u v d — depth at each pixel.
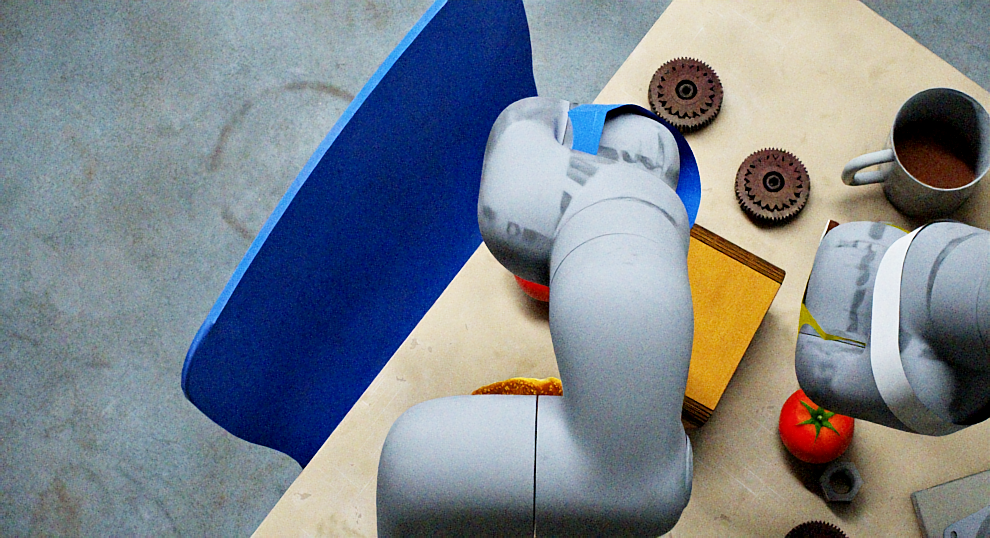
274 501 2.304
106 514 2.307
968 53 2.409
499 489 1.091
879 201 1.601
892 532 1.535
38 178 2.412
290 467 2.313
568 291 1.076
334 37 2.442
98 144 2.420
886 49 1.633
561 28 2.434
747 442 1.557
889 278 1.187
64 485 2.317
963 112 1.560
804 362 1.269
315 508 1.556
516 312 1.589
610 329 1.059
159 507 2.307
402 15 2.446
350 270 1.720
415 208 1.770
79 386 2.346
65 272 2.381
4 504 2.314
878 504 1.541
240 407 1.656
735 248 1.521
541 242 1.171
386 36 2.440
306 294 1.667
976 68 2.403
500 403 1.113
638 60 1.638
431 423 1.104
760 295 1.507
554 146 1.196
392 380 1.579
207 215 2.392
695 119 1.607
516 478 1.090
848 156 1.611
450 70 1.675
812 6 1.644
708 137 1.619
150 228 2.391
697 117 1.607
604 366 1.063
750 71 1.632
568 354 1.074
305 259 1.631
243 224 2.388
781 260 1.592
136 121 2.425
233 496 2.307
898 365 1.159
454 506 1.096
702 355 1.498
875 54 1.632
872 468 1.548
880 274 1.199
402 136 1.669
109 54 2.448
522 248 1.176
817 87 1.627
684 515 1.544
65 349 2.358
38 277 2.381
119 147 2.418
